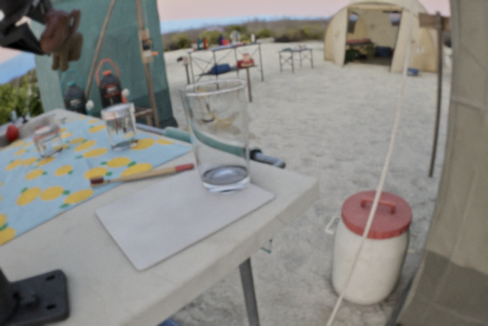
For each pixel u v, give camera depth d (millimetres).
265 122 3323
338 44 6831
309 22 25348
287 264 1396
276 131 3033
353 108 3538
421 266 733
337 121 3147
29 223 399
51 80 2492
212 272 317
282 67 7023
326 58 7672
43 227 390
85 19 2394
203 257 319
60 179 541
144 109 2572
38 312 229
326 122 3146
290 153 2527
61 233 375
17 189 520
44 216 417
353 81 5029
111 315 247
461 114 535
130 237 354
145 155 599
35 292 255
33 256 327
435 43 5879
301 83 5098
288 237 1577
